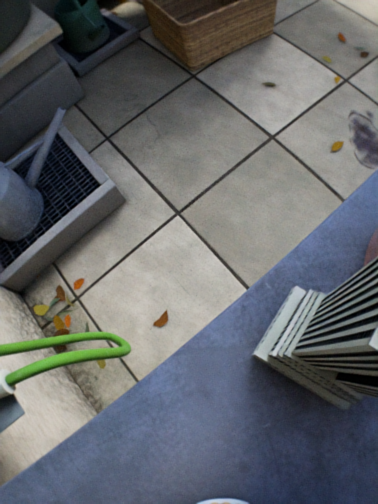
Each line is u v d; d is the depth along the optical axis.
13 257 0.998
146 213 1.093
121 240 1.077
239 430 0.123
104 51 1.294
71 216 1.000
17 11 0.895
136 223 1.087
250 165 1.091
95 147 1.200
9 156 1.244
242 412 0.125
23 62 1.006
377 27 1.216
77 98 1.264
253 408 0.125
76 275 1.064
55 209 1.030
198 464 0.121
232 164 1.102
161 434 0.126
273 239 1.011
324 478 0.112
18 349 0.402
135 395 0.132
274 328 0.121
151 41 1.331
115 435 0.128
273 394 0.125
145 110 1.218
